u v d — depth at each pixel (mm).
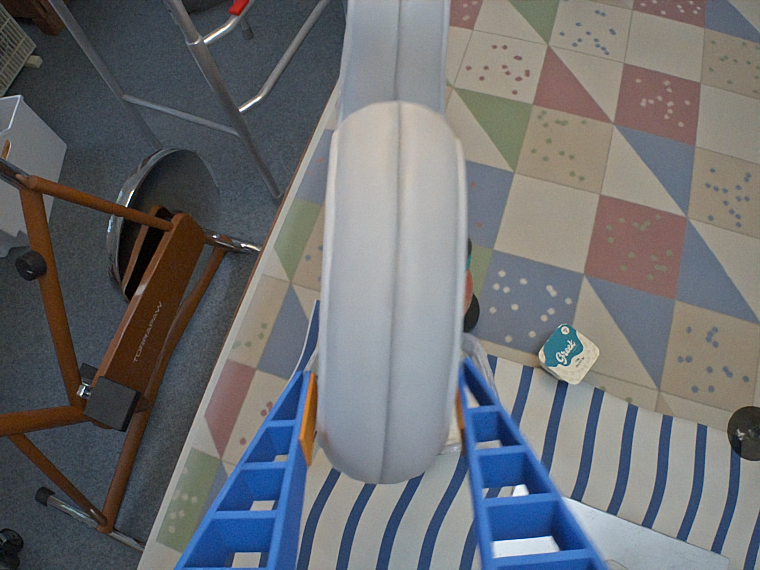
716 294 724
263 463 131
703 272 737
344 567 660
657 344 711
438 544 658
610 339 720
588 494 657
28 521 1343
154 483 1347
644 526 635
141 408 1285
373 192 125
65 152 1746
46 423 967
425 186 126
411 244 121
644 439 670
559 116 845
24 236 1564
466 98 875
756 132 801
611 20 904
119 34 1910
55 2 1030
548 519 115
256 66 1769
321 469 704
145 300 1136
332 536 675
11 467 1399
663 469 655
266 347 771
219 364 791
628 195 788
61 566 1295
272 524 118
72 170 1715
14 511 1356
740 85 834
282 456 649
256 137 1669
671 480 650
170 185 1172
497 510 113
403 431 129
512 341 735
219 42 1828
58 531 1327
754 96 824
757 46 857
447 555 652
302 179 856
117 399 950
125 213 1012
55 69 1893
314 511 687
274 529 113
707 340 705
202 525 116
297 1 1854
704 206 769
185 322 1390
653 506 642
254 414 740
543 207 797
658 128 821
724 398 677
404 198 123
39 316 1547
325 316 129
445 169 131
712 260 741
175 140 1703
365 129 138
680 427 670
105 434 1404
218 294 1505
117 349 1084
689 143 807
